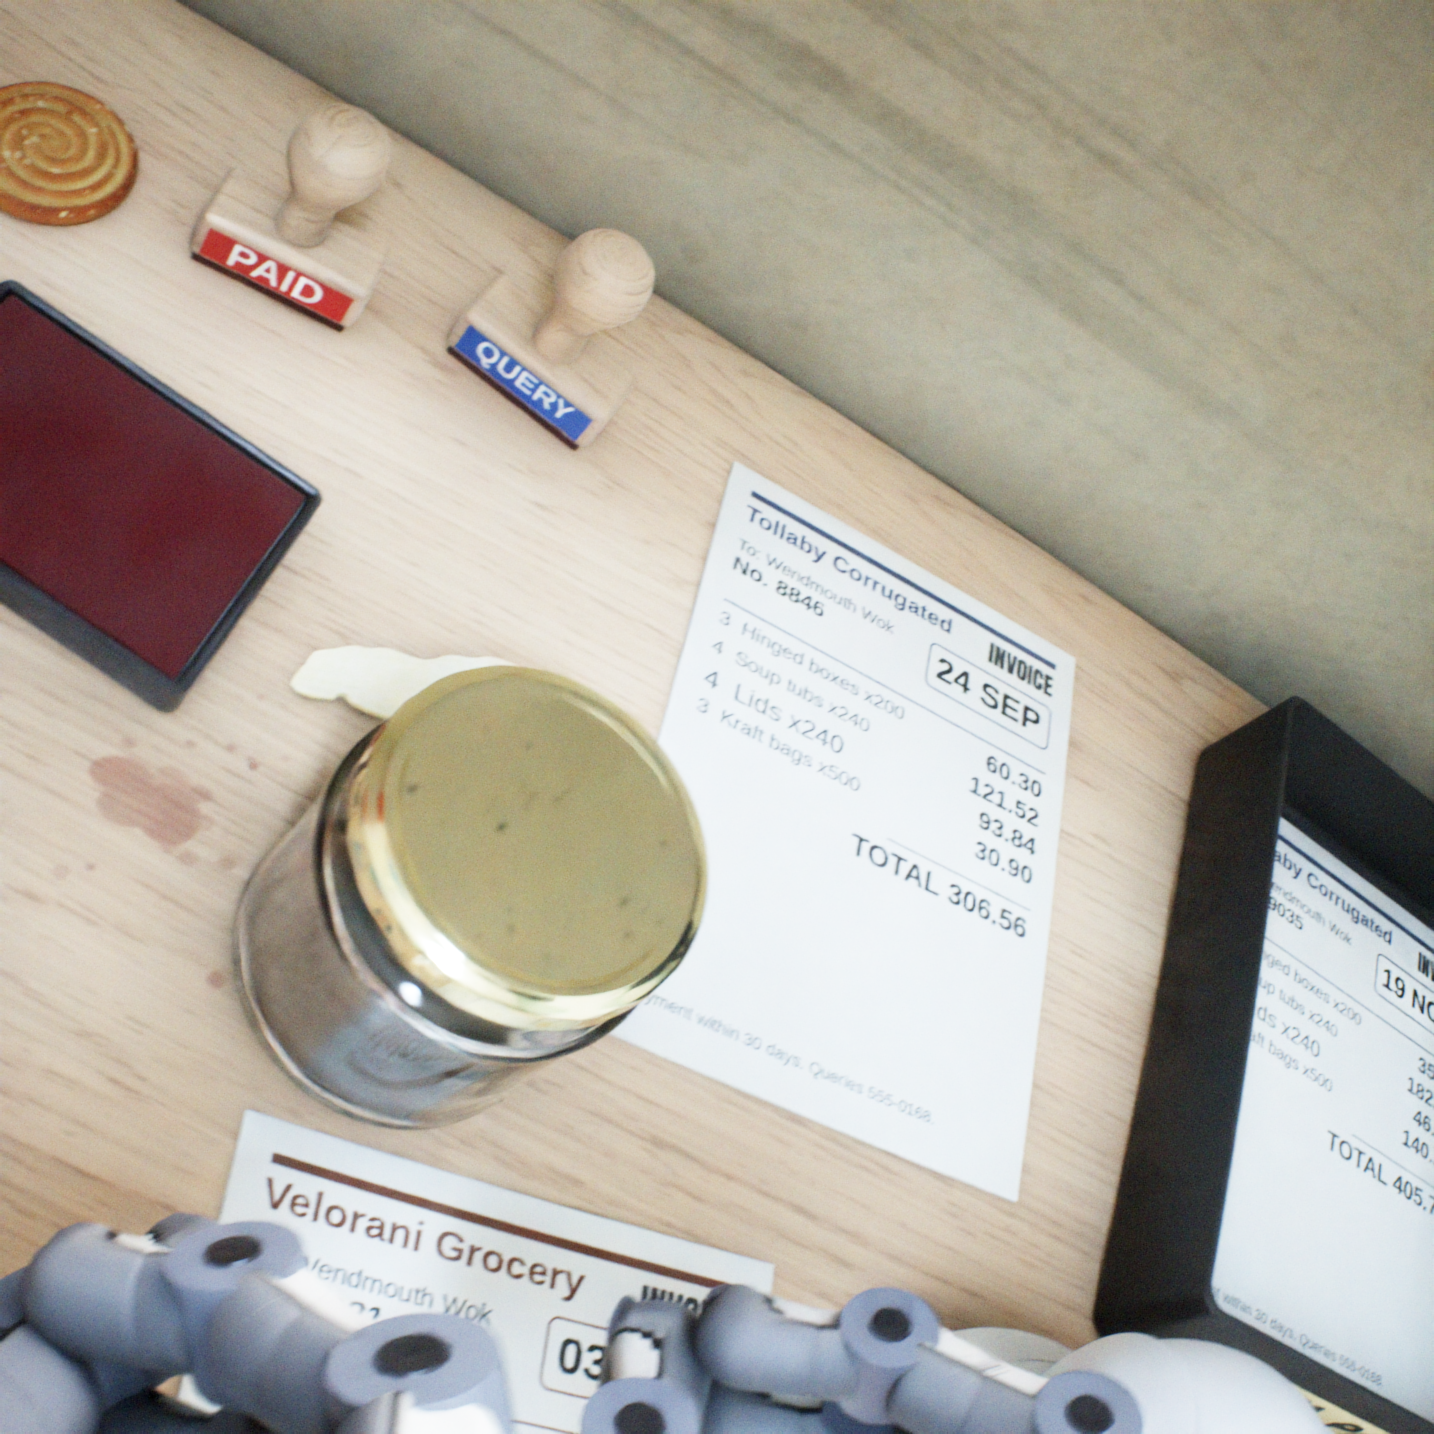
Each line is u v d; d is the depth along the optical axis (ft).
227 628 1.404
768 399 1.940
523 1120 1.402
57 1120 1.201
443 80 1.772
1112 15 1.519
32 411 1.396
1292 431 1.850
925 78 1.630
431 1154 1.347
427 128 1.828
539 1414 1.288
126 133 1.600
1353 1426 1.600
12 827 1.279
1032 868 1.827
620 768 1.212
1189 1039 1.739
